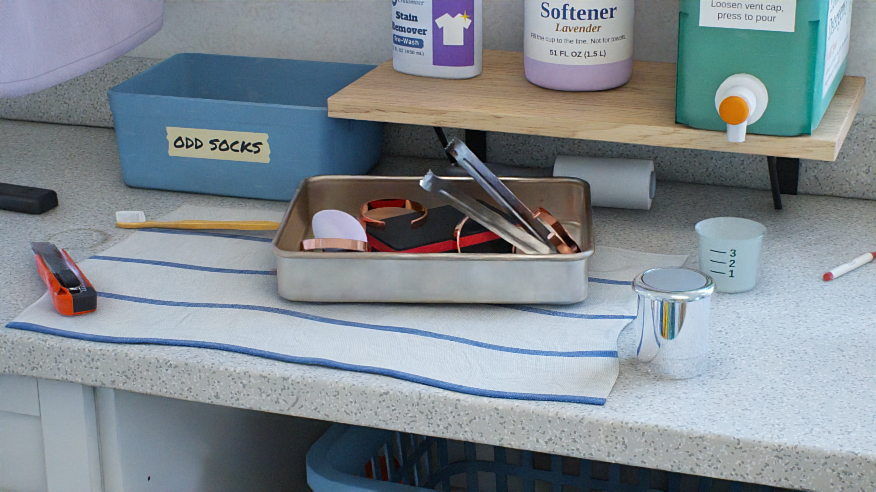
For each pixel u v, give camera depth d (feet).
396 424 4.598
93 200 6.091
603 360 4.722
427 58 5.875
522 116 5.452
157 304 5.147
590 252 5.016
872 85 5.955
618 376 4.635
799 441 4.260
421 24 5.845
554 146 6.333
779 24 5.052
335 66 6.461
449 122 5.542
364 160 6.282
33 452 5.191
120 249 5.596
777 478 4.281
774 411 4.422
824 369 4.666
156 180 6.163
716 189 6.146
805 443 4.249
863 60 5.937
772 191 5.829
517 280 5.033
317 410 4.666
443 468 6.390
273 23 6.636
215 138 6.021
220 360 4.759
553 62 5.668
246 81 6.586
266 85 6.566
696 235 5.689
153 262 5.486
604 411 4.431
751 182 6.129
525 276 5.027
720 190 6.135
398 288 5.064
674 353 4.585
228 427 5.844
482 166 5.431
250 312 5.081
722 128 5.227
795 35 5.052
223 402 4.761
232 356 4.784
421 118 5.570
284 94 6.554
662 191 6.130
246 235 5.720
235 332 4.936
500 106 5.544
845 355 4.754
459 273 5.036
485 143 6.409
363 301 5.090
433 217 5.389
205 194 6.144
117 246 5.624
